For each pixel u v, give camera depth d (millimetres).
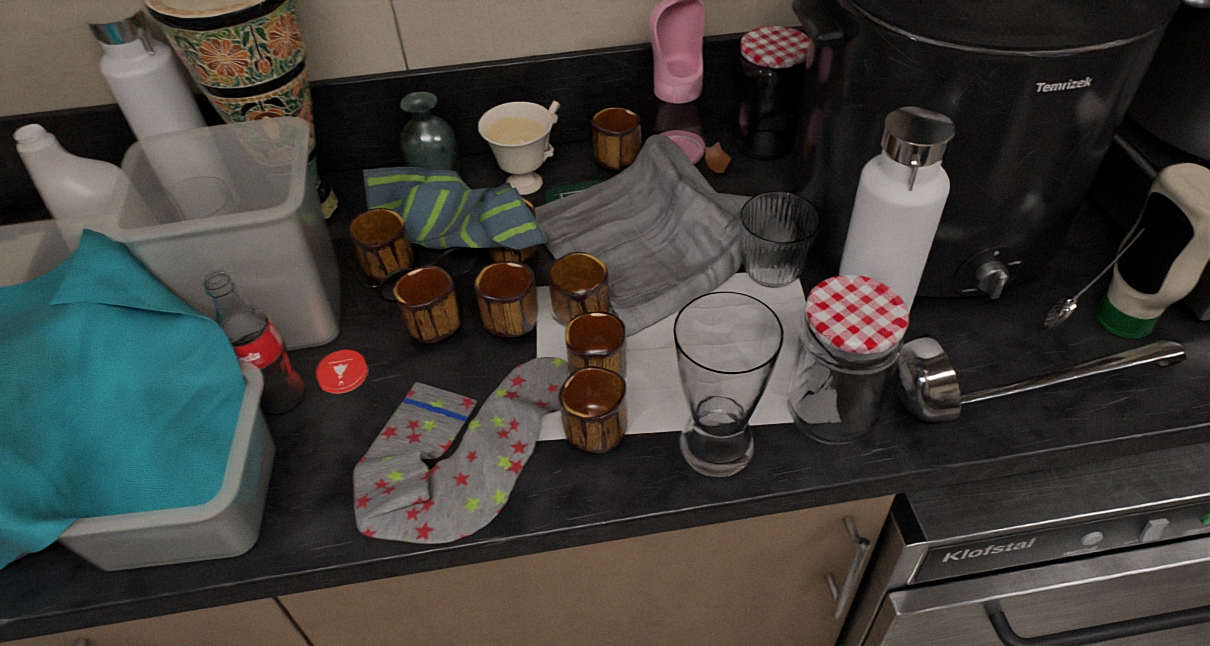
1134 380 838
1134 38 696
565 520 751
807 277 951
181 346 771
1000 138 749
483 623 896
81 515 696
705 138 1138
